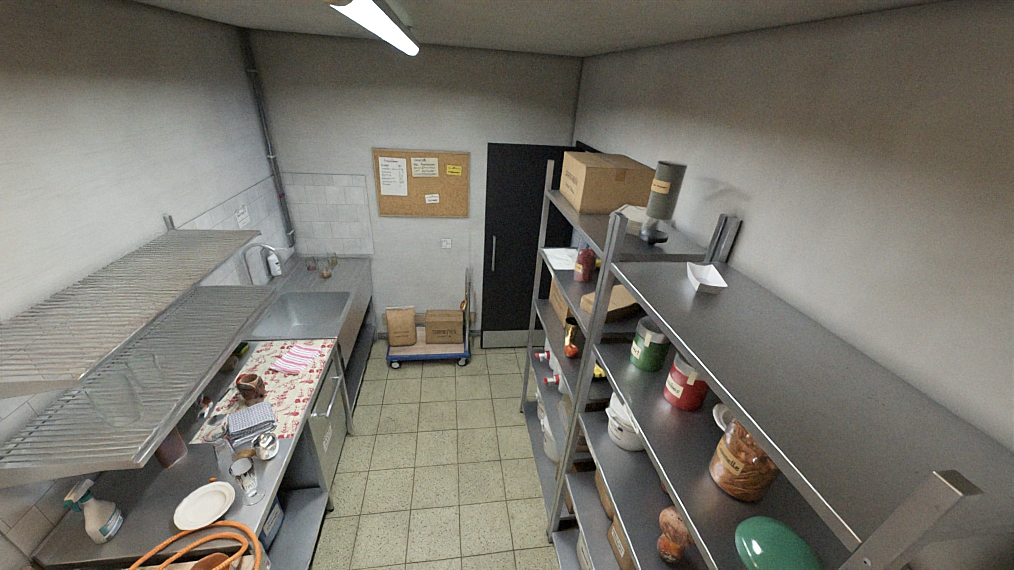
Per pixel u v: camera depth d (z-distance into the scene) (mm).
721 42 1418
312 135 2855
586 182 1735
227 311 1773
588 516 1717
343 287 2903
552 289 2465
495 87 2864
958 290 766
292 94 2710
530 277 3451
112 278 1368
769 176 1214
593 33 1591
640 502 1337
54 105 1286
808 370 857
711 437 1129
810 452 656
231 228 2311
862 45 938
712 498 957
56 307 1195
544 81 2889
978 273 737
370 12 744
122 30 1559
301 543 1953
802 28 1095
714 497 960
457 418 2993
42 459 1074
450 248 3458
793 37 1124
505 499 2437
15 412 1153
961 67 758
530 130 3050
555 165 2980
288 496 2163
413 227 3313
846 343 965
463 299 3743
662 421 1172
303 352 2180
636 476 1426
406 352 3401
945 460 659
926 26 812
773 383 810
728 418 1189
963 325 760
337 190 3068
